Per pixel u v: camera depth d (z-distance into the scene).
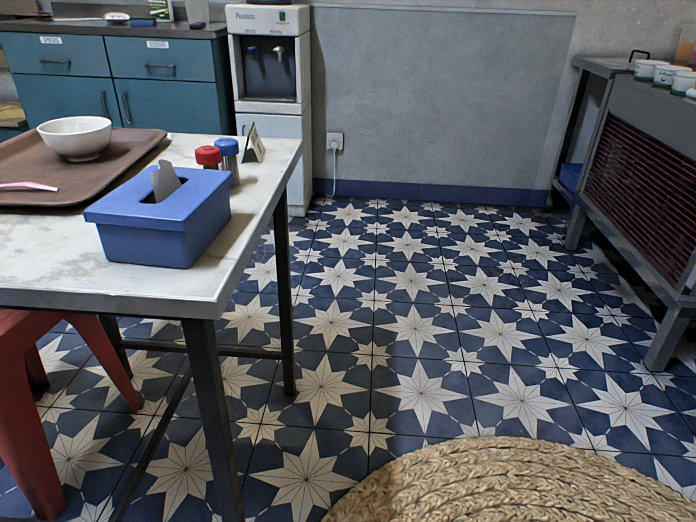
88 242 0.588
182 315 0.502
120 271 0.532
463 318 1.662
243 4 1.884
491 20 2.095
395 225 2.292
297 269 1.914
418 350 1.509
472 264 1.989
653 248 1.480
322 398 1.323
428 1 2.076
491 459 1.156
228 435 0.682
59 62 1.872
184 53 1.858
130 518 1.013
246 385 1.357
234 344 1.508
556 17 2.071
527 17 2.079
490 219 2.384
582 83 2.129
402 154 2.443
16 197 0.693
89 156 0.833
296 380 1.380
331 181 2.544
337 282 1.840
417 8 2.088
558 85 2.215
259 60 2.063
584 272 1.960
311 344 1.519
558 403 1.331
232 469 0.715
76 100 1.988
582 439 1.226
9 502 1.035
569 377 1.423
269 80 2.104
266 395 1.326
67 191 0.718
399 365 1.447
